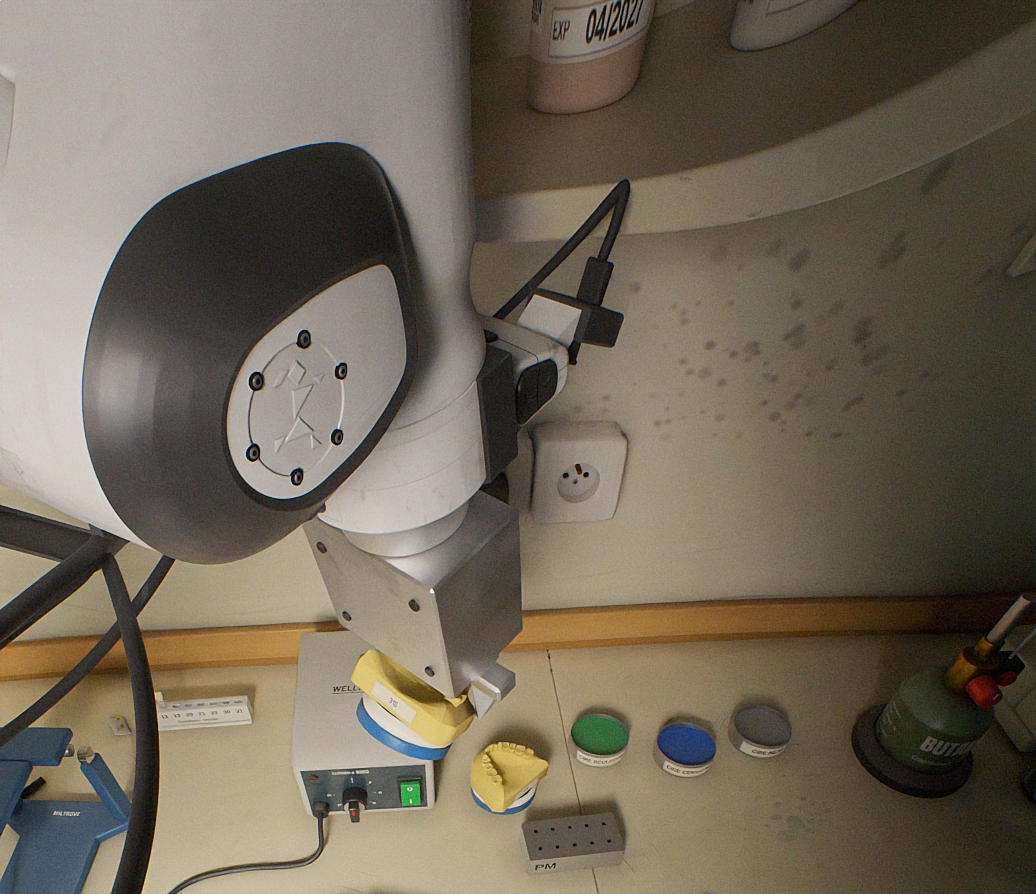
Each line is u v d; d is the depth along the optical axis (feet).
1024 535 2.447
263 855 2.232
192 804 2.360
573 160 1.116
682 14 1.435
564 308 1.046
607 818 2.168
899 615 2.660
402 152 0.592
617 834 2.132
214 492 0.571
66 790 2.413
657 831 2.236
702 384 1.992
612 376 1.971
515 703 2.585
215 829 2.297
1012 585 2.619
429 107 0.593
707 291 1.796
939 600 2.614
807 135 1.044
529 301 1.079
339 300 0.551
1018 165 1.738
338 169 0.536
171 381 0.498
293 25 0.511
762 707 2.453
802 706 2.530
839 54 1.170
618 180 1.046
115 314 0.471
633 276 1.763
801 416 2.072
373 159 0.577
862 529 2.400
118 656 2.677
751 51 1.267
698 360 1.936
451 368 0.790
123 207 0.469
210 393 0.510
